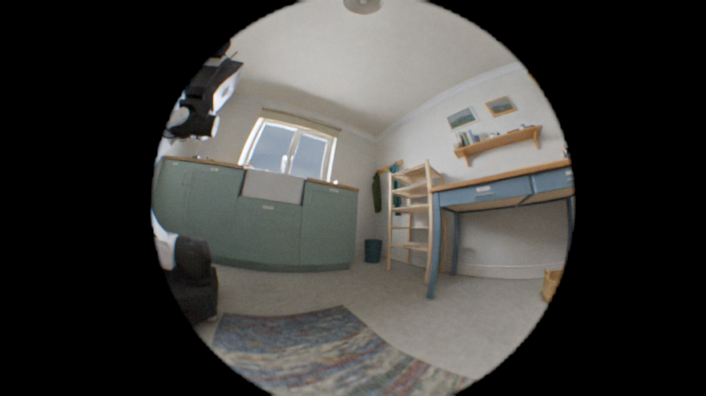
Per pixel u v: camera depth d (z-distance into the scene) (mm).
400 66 852
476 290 512
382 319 446
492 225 711
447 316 374
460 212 962
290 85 1055
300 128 1743
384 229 1940
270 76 790
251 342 126
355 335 328
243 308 273
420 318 416
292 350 180
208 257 210
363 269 1231
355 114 1782
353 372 138
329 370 135
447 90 1000
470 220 910
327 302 572
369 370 148
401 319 433
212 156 777
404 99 1375
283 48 458
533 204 349
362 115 1802
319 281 840
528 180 229
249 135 1122
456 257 902
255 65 509
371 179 2281
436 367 109
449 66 638
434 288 600
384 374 127
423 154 1477
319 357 184
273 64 627
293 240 907
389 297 668
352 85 1208
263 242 761
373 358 203
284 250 852
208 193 489
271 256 777
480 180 460
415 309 503
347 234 1206
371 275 1069
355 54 736
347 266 1229
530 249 334
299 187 1019
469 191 530
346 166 2007
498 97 484
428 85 1034
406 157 1736
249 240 692
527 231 397
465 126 943
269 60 542
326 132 1826
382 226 1991
